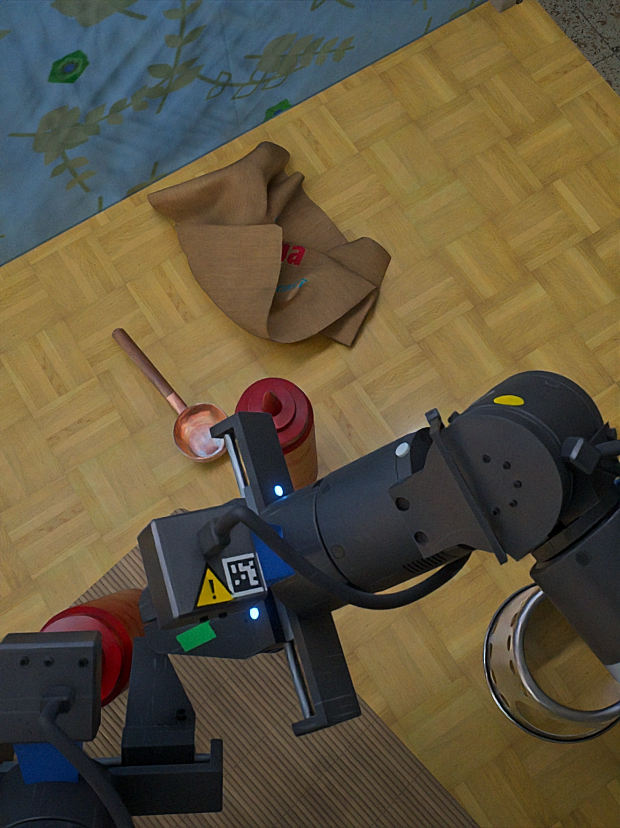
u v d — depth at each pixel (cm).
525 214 103.7
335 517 50.3
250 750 85.6
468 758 85.9
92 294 100.0
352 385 97.1
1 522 92.2
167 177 104.6
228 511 45.0
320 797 84.4
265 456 56.4
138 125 95.3
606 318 99.9
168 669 60.1
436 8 108.0
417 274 101.2
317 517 50.9
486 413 45.3
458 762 85.8
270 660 88.1
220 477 93.9
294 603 52.2
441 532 46.9
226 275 96.5
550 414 46.5
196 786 54.2
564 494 44.7
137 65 88.5
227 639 54.9
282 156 101.6
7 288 100.1
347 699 52.8
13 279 100.4
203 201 98.7
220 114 101.3
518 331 99.3
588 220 103.6
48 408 96.0
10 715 49.0
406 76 109.2
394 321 99.5
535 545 47.2
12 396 96.3
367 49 106.9
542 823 84.3
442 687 87.8
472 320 99.6
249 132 106.6
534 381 49.3
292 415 77.6
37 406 96.0
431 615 89.9
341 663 53.6
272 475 56.1
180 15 86.6
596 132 107.1
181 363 97.7
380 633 89.3
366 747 85.8
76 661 49.5
